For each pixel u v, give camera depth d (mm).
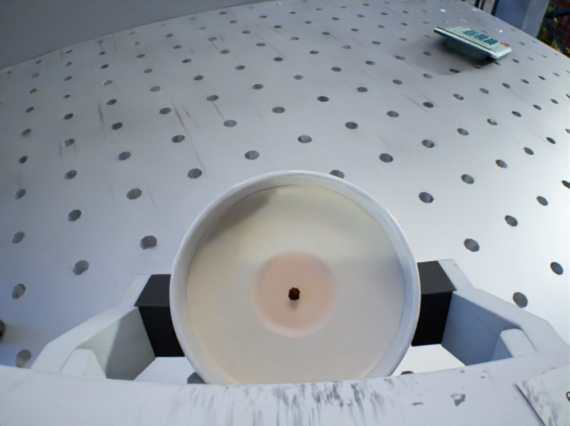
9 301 203
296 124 335
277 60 435
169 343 90
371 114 351
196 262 94
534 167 309
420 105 367
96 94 375
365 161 303
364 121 342
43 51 465
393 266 92
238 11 553
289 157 303
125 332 81
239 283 93
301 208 96
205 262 94
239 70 407
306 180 92
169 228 250
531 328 66
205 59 427
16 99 379
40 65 442
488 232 254
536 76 451
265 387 52
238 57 430
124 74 405
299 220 95
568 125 367
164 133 324
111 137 320
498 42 499
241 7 568
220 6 563
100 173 287
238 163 297
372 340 89
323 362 89
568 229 258
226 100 362
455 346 86
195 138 319
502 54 462
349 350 89
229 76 396
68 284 216
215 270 94
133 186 277
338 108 356
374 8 587
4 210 257
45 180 281
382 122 342
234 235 95
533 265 234
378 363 88
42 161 298
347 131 330
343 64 423
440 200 275
